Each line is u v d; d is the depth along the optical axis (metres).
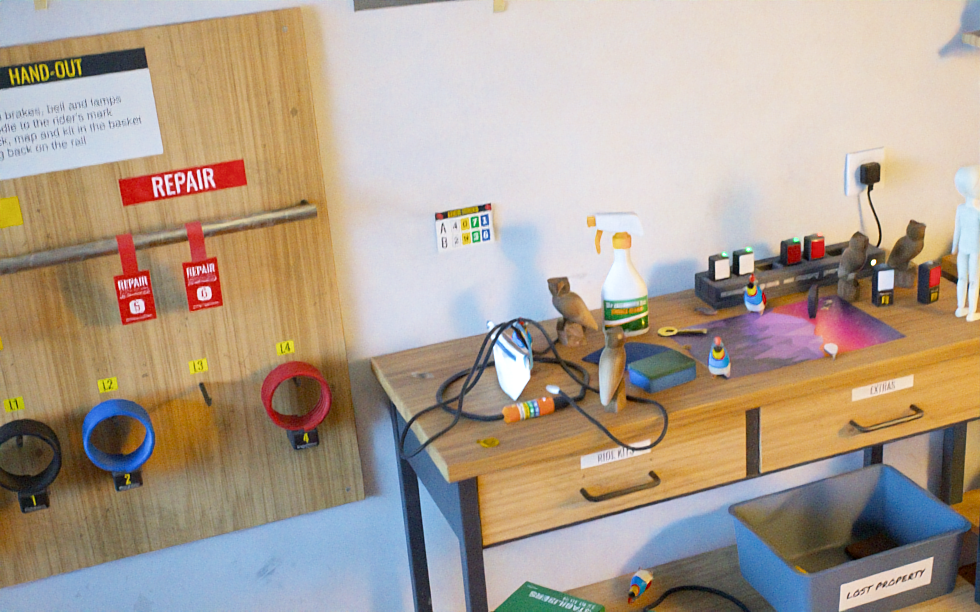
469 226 2.450
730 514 2.697
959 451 2.970
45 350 2.254
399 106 2.335
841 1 2.559
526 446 2.108
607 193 2.528
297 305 2.378
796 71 2.577
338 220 2.368
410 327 2.484
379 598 2.659
